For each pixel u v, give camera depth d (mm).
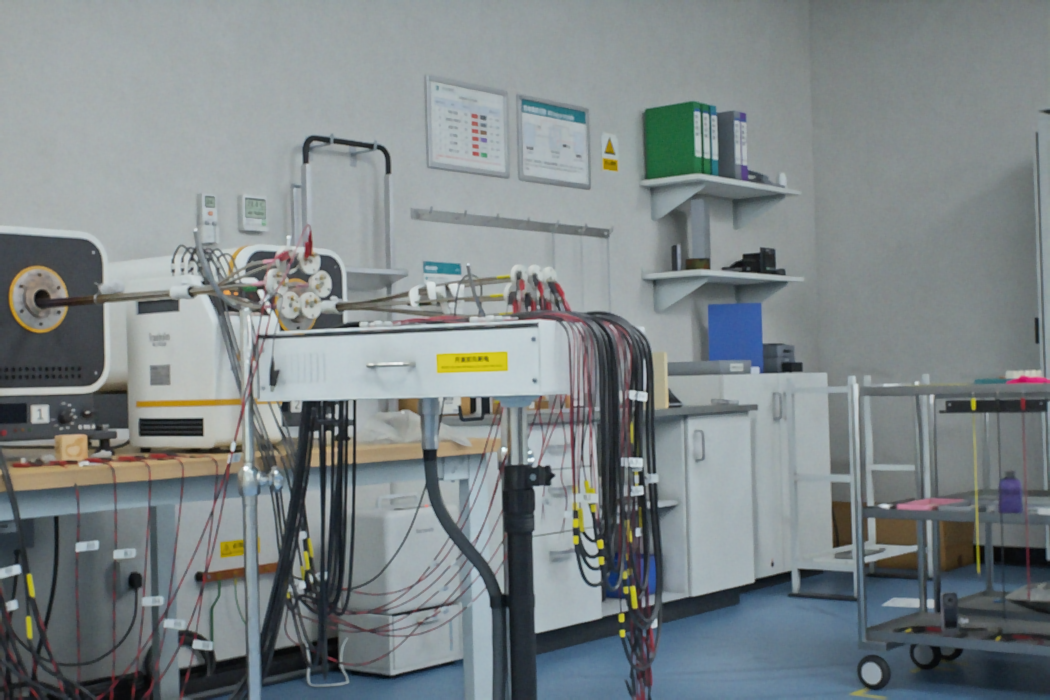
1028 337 6992
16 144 4130
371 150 5068
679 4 6761
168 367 3157
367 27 5208
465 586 3498
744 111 7173
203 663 4558
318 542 4950
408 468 3337
